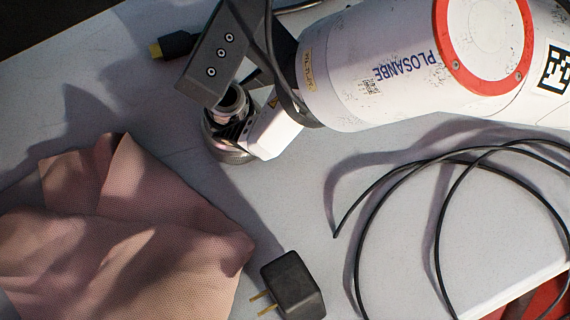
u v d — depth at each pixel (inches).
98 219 32.37
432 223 32.52
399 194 32.85
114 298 31.12
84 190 33.04
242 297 31.98
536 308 61.50
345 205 32.80
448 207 32.66
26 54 34.85
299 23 34.87
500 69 23.28
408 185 32.94
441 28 22.23
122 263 31.46
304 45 26.24
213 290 30.82
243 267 32.28
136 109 34.08
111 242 31.68
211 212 32.59
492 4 23.19
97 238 31.96
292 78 27.14
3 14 28.25
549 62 24.68
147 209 32.48
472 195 32.76
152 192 32.56
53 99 34.30
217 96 25.90
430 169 33.08
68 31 35.07
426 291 31.85
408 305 31.73
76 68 34.62
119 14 35.21
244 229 32.67
